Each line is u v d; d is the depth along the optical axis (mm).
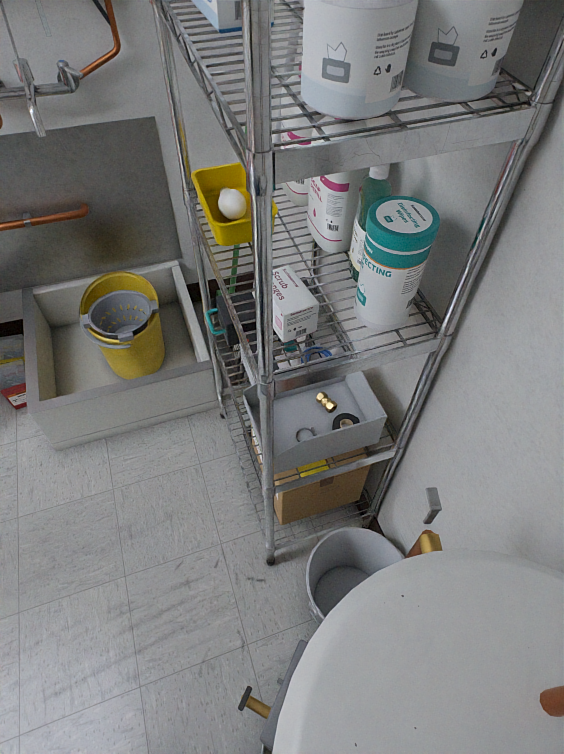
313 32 489
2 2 1297
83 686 1359
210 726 1309
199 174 1063
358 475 1363
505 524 875
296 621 1462
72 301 2008
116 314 1847
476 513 960
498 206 656
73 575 1531
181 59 1520
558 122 569
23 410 1892
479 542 978
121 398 1681
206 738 1294
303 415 1228
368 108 523
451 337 864
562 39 509
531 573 562
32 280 1921
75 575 1531
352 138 509
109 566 1548
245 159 525
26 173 1619
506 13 499
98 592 1502
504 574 560
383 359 849
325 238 970
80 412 1666
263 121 461
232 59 1566
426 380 961
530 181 627
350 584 1522
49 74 1441
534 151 610
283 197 1626
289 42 1129
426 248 735
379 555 1426
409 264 745
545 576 561
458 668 502
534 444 746
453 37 511
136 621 1455
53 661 1393
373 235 729
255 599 1496
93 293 1881
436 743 465
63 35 1385
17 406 1883
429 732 470
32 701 1338
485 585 552
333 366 816
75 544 1588
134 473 1740
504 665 504
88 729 1303
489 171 691
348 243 980
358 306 858
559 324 640
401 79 528
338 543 1427
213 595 1501
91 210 1783
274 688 1361
